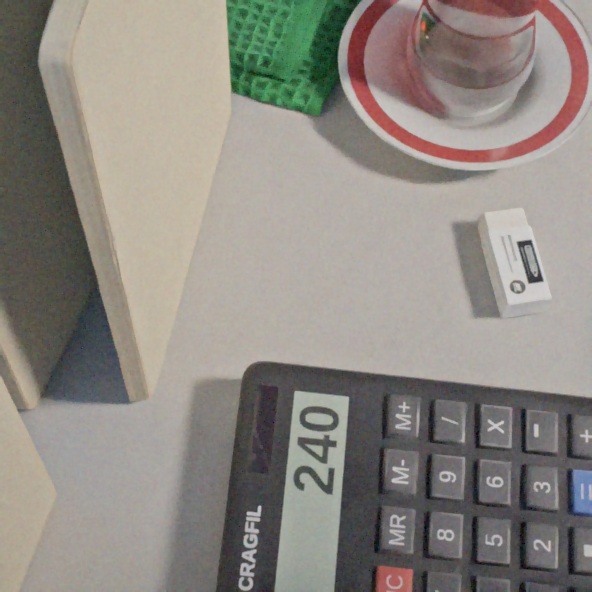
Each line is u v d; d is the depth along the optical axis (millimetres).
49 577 441
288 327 489
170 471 461
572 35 541
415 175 524
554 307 495
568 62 536
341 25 555
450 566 430
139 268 406
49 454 463
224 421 470
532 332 490
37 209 410
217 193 518
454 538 432
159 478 459
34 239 416
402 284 499
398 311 493
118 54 330
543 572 431
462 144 515
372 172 524
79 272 472
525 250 493
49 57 289
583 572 430
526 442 451
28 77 370
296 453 445
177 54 405
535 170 526
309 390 457
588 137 534
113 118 337
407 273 502
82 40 295
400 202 517
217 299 495
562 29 543
